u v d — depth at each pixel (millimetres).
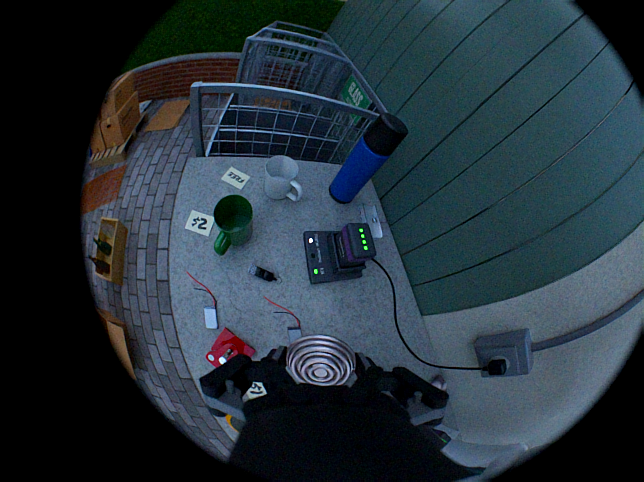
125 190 385
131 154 441
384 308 409
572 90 130
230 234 245
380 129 320
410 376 92
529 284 245
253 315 253
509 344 221
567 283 176
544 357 168
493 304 298
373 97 557
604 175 119
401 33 466
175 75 647
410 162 492
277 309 286
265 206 373
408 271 513
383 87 572
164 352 264
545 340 182
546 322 193
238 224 313
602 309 92
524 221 266
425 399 63
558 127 184
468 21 254
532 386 156
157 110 684
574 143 163
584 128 136
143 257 431
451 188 395
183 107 922
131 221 408
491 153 310
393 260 500
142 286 354
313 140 698
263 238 339
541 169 229
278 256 340
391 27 497
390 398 203
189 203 260
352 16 783
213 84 203
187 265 213
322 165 531
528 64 191
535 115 218
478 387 271
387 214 582
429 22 356
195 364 125
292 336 268
